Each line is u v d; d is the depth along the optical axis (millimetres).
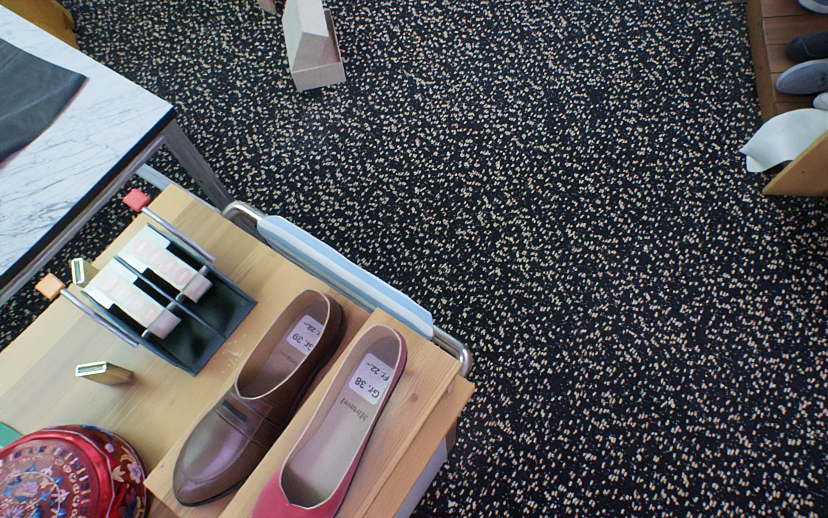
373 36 2029
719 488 1344
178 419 706
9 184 931
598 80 1875
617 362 1484
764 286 1542
